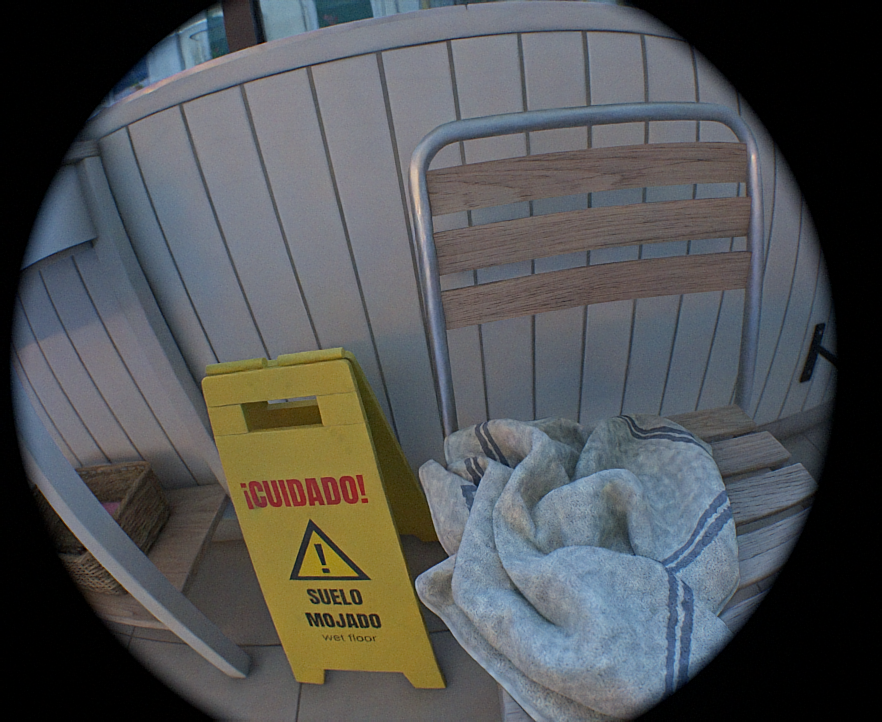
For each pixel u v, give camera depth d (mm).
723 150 358
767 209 562
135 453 742
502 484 350
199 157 486
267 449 447
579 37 438
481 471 388
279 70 441
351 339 642
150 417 697
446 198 391
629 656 195
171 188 502
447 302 424
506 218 558
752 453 372
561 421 458
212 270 567
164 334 586
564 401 737
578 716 200
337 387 416
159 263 554
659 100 480
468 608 263
